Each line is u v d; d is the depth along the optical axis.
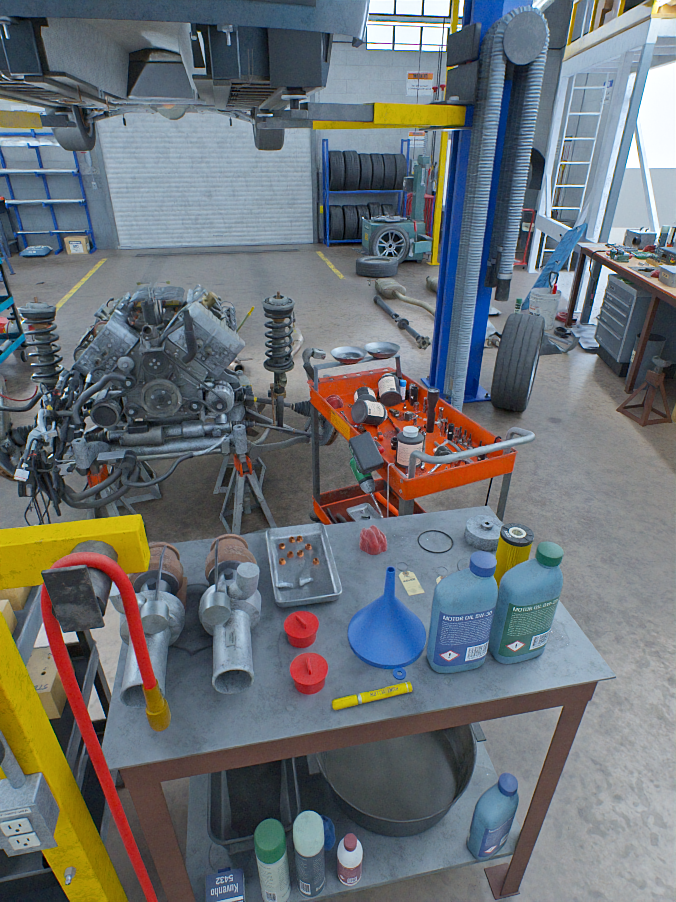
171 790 1.605
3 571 0.557
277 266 8.448
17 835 0.747
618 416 3.805
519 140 2.946
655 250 4.656
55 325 2.477
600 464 3.236
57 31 2.396
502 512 1.858
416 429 1.761
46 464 2.370
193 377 2.361
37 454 2.212
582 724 1.788
